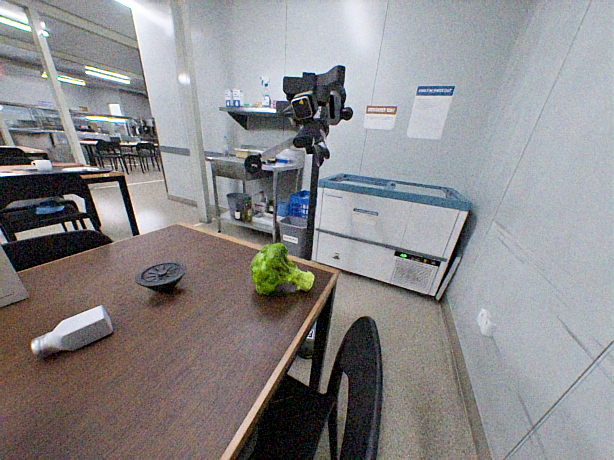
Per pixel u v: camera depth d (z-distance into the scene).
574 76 0.833
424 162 1.989
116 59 5.238
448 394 1.066
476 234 1.388
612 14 0.719
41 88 8.469
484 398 0.901
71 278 0.569
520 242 0.918
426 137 1.915
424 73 1.776
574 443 0.519
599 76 0.713
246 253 0.770
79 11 3.132
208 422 0.309
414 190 2.005
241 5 2.175
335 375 0.590
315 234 1.926
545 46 1.100
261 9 2.113
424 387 1.089
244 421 0.315
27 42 4.560
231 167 2.157
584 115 0.737
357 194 1.649
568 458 0.523
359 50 1.903
